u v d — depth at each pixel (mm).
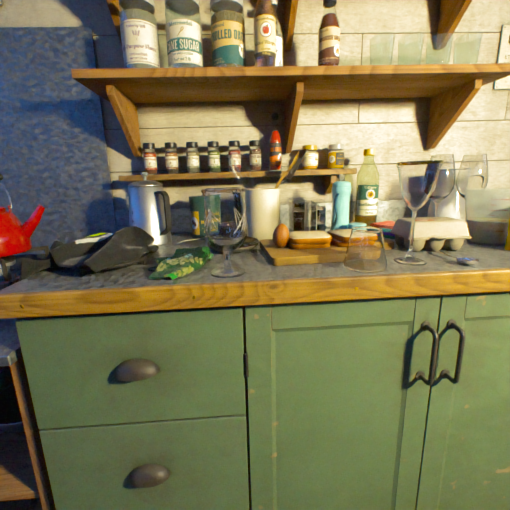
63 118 1045
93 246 726
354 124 1118
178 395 623
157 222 909
